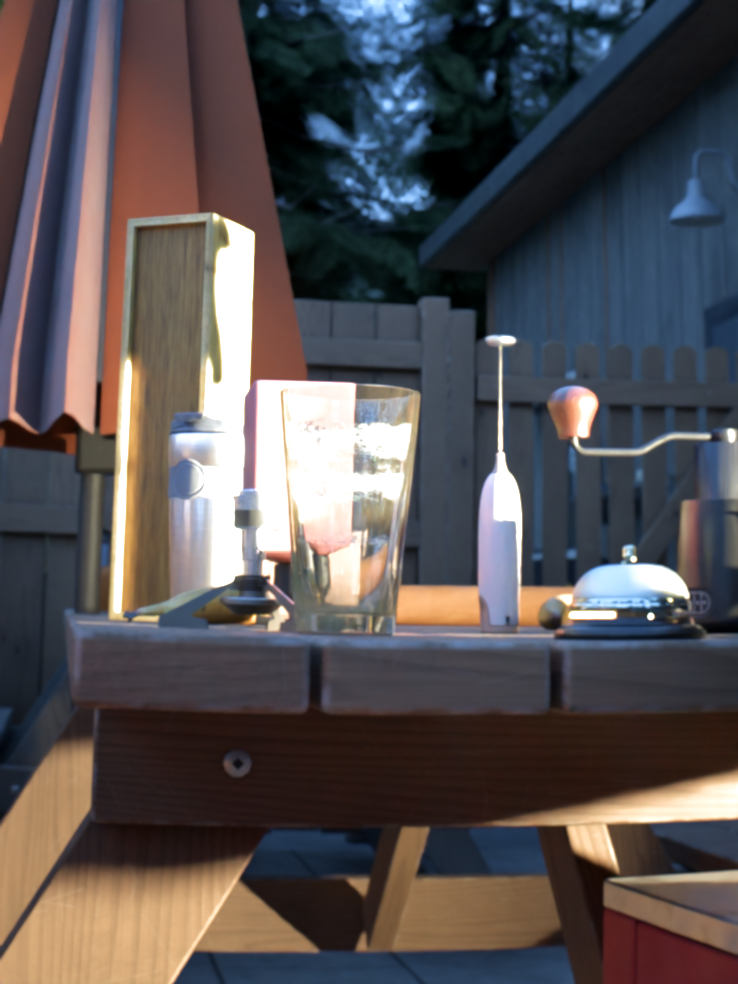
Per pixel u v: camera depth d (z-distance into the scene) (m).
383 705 0.829
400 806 1.040
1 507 5.384
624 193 9.589
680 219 7.715
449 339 5.748
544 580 5.591
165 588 1.646
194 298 1.726
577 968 1.263
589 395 1.431
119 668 0.817
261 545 1.137
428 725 1.058
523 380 5.750
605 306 9.764
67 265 2.912
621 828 2.229
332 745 1.046
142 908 1.035
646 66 8.200
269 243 3.014
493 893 2.217
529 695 0.840
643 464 5.755
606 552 9.387
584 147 9.600
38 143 3.094
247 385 1.767
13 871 2.109
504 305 12.137
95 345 2.919
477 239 11.927
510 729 1.064
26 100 3.183
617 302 9.569
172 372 1.712
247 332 1.780
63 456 5.500
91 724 2.181
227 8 3.203
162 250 1.757
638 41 8.070
